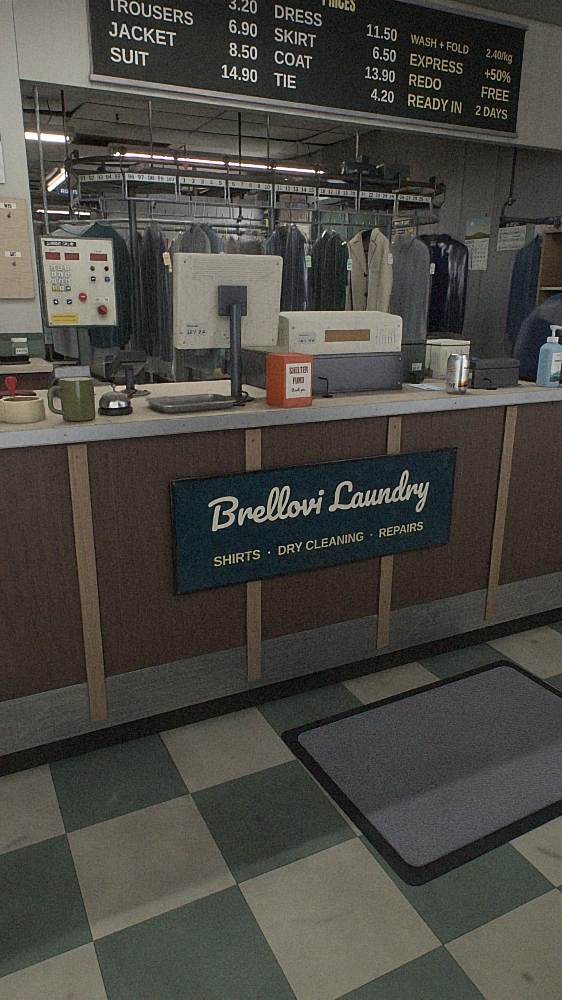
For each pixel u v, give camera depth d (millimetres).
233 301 1846
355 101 3707
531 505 2324
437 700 2093
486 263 5709
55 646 1698
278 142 7417
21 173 3117
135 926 1350
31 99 5790
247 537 1840
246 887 1439
